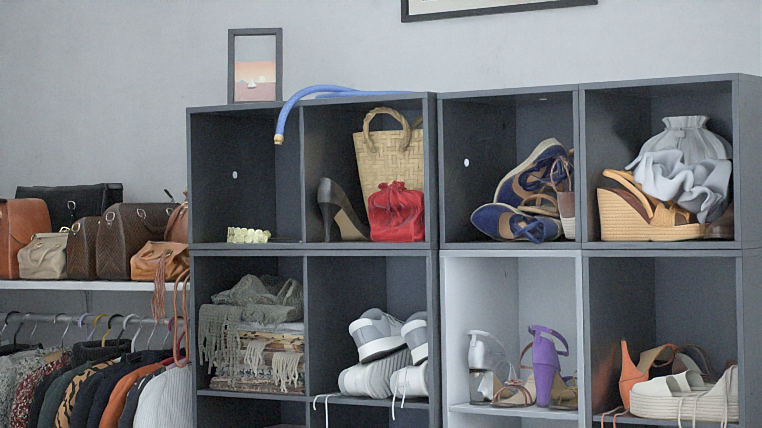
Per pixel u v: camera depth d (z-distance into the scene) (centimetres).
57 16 472.1
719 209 339.1
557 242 335.7
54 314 439.0
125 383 404.8
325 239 368.2
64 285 416.6
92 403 409.5
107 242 411.1
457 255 348.8
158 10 450.3
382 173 369.3
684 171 326.3
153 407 396.9
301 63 422.8
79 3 467.2
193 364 387.6
